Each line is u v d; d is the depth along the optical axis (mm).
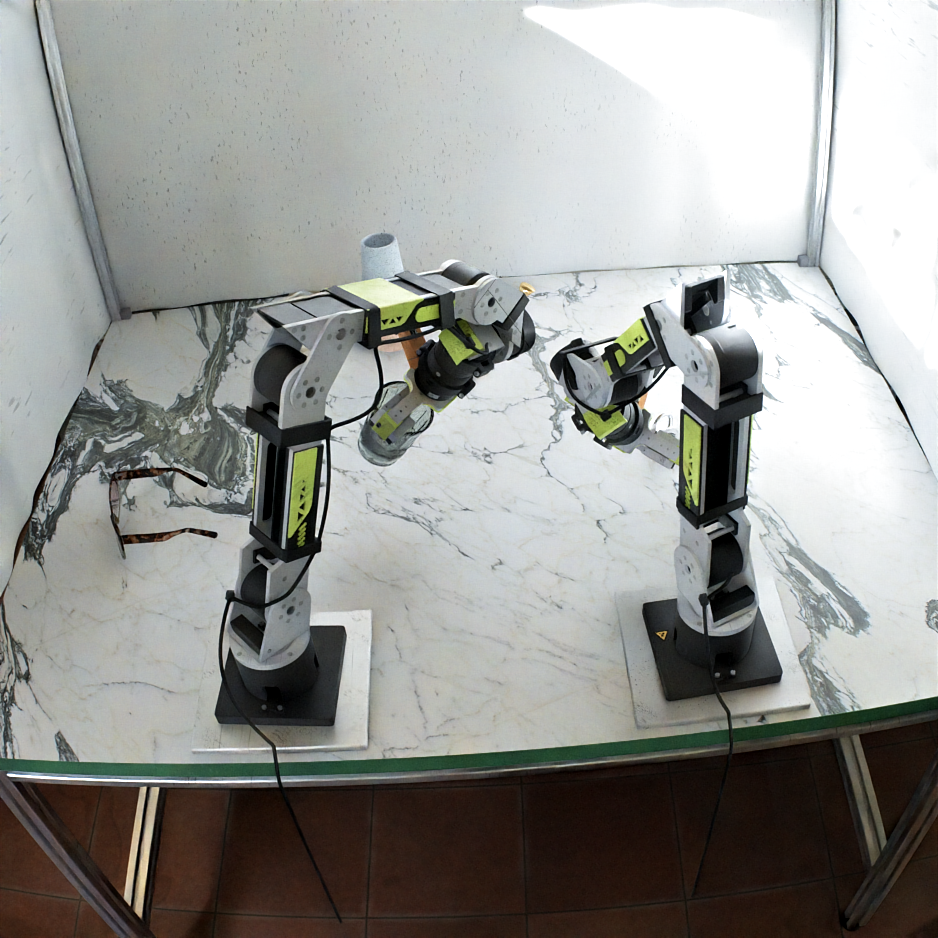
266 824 1965
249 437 1592
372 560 1371
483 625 1271
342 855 1903
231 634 1155
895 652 1173
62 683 1233
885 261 1526
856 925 1640
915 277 1425
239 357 1767
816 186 1760
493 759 1136
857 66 1499
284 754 1140
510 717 1161
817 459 1456
